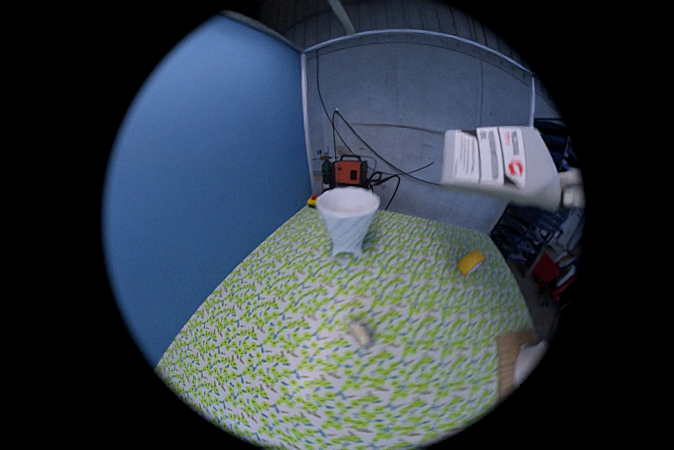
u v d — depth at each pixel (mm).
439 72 452
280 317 244
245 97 219
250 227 421
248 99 233
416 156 1131
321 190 1805
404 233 529
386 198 1580
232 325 187
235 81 152
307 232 554
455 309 216
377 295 305
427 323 210
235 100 195
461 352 110
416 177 1266
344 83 881
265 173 438
